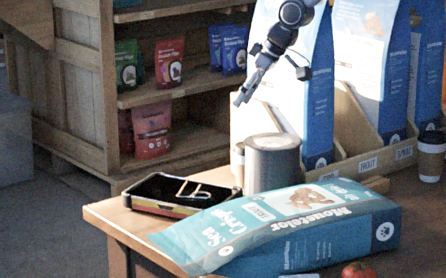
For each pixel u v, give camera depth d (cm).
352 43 211.2
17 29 371.0
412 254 171.2
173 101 428.5
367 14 208.0
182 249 162.2
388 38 203.6
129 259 191.5
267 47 175.5
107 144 367.0
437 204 193.5
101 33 352.4
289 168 184.6
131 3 370.7
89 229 355.7
